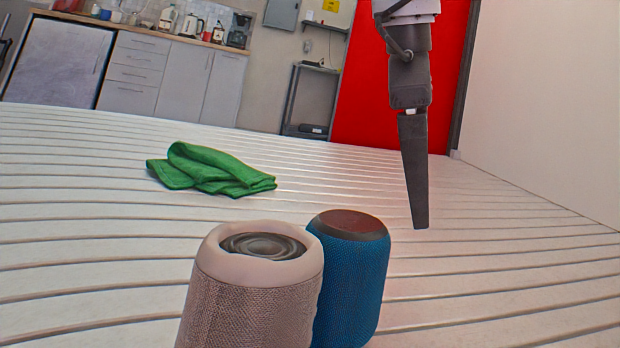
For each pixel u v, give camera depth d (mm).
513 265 597
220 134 1050
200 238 485
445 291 481
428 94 429
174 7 4290
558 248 705
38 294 338
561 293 525
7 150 630
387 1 457
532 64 1250
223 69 4020
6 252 384
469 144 1433
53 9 3466
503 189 1106
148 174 644
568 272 600
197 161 692
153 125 973
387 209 755
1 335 295
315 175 878
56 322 310
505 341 396
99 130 826
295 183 793
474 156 1391
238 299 237
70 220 456
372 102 1409
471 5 1586
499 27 1445
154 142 830
